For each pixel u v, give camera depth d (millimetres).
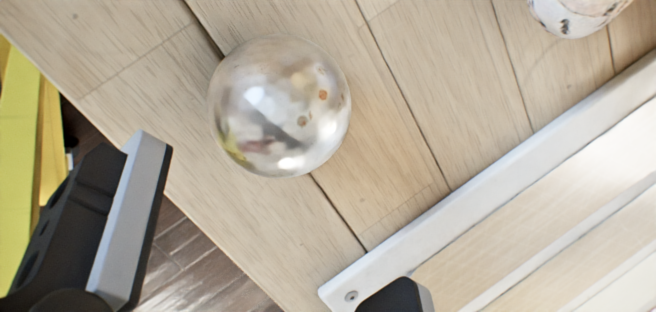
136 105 172
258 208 211
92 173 94
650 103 261
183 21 165
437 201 248
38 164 383
